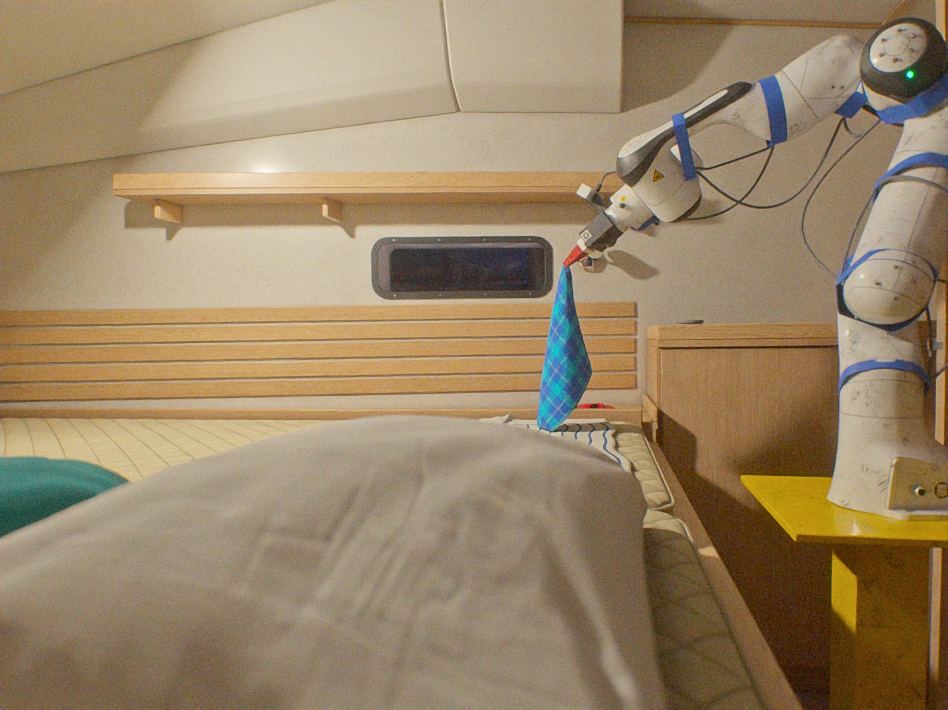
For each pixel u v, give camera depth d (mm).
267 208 1823
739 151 1899
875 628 892
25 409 1746
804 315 1930
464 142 1850
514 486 339
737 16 1858
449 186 1705
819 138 1913
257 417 1650
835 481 941
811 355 1500
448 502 290
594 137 1872
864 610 894
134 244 1805
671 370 1569
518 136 1859
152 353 1812
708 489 1562
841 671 948
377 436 370
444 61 1704
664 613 462
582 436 1233
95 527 263
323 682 191
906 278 798
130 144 1749
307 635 206
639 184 1112
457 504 290
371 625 210
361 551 245
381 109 1785
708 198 1899
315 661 197
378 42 1665
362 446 341
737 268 1912
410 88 1737
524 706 190
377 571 235
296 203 1810
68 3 1365
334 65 1678
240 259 1824
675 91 1881
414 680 193
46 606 221
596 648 237
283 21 1619
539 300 1880
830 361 1492
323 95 1717
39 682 200
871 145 1923
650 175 1092
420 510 283
